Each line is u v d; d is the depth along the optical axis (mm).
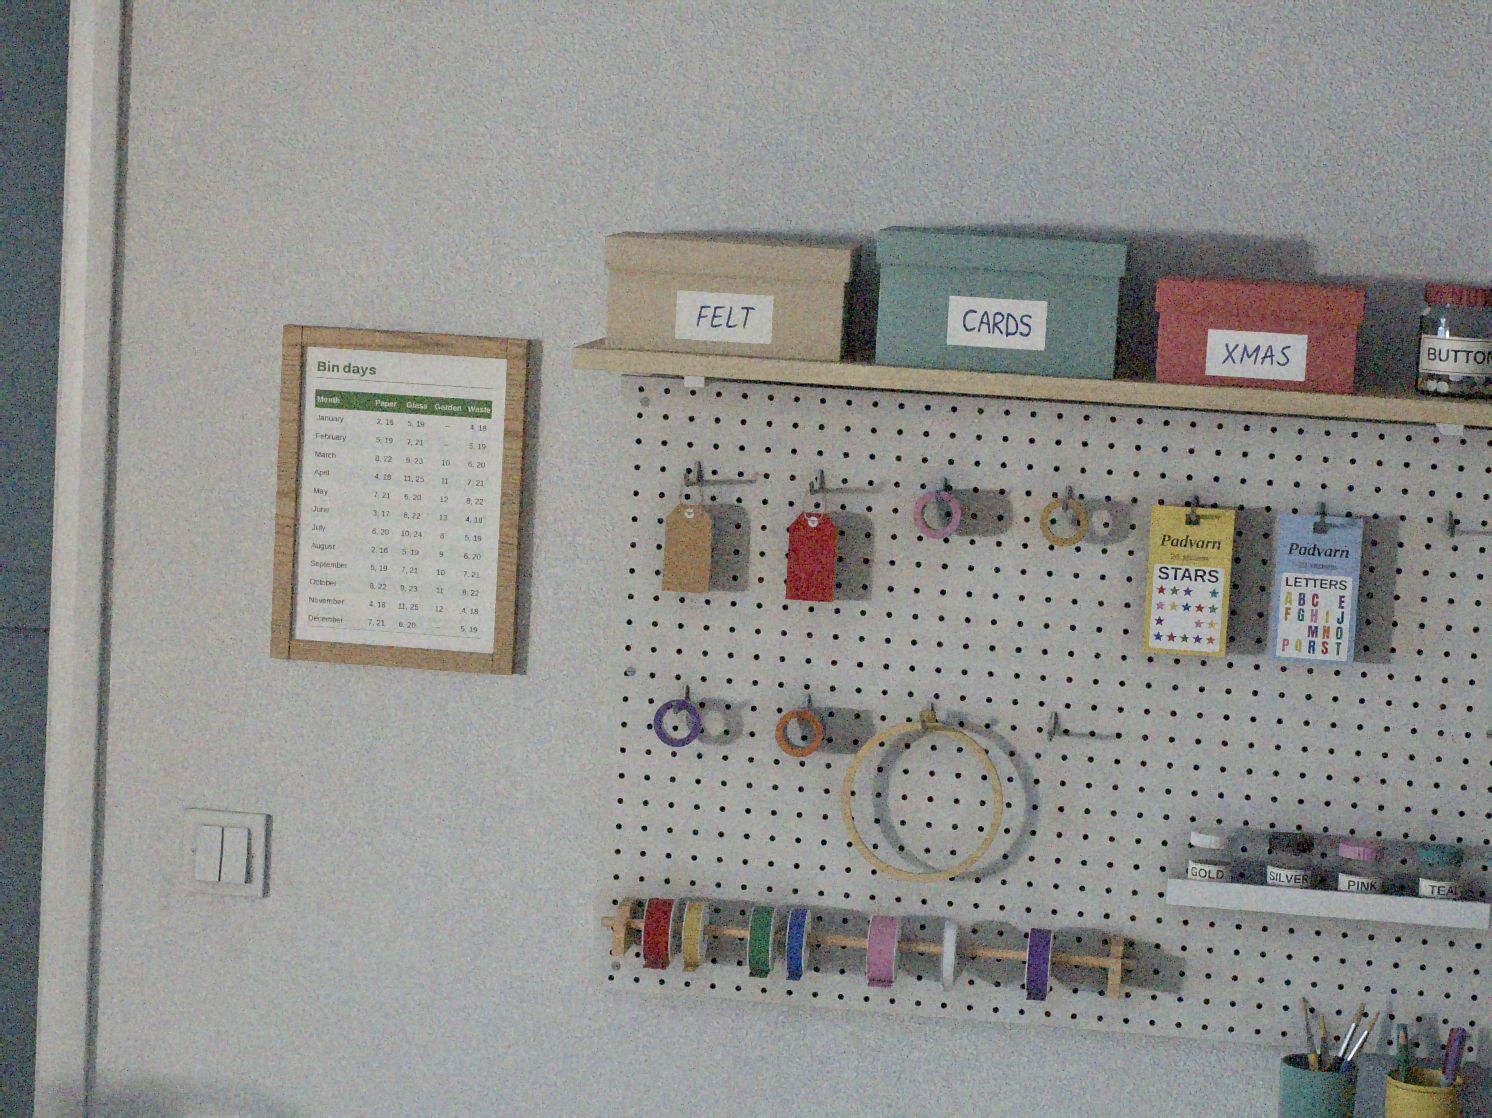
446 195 3686
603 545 3704
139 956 3813
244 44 3695
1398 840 3596
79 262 3728
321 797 3769
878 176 3629
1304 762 3599
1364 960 3613
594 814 3735
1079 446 3594
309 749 3766
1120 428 3587
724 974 3696
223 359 3733
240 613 3759
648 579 3663
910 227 3572
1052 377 3423
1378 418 3389
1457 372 3424
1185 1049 3683
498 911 3759
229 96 3703
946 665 3634
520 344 3674
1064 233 3611
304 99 3693
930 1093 3722
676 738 3637
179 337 3736
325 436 3717
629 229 3666
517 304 3688
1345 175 3571
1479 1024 3605
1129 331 3614
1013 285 3438
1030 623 3619
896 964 3619
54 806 3795
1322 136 3570
